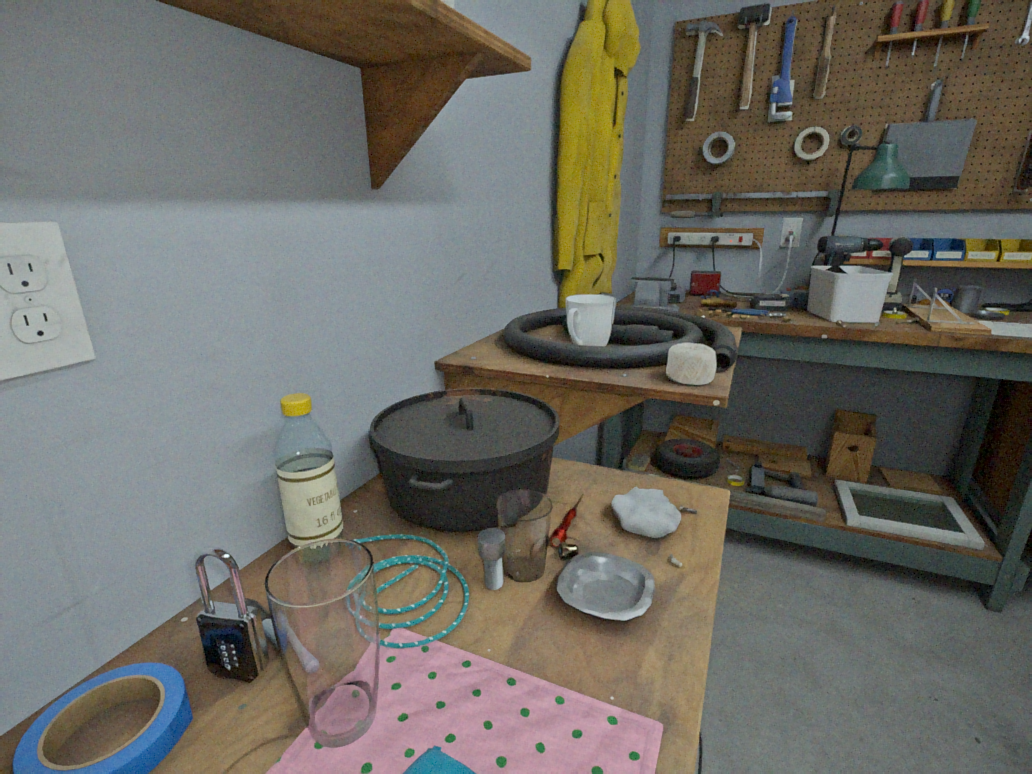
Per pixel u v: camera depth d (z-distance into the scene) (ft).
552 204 4.585
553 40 4.170
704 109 6.982
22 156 1.309
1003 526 5.519
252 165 1.892
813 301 5.970
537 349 3.070
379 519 2.373
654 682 1.543
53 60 1.341
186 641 1.714
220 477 1.931
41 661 1.483
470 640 1.702
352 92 2.288
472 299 3.493
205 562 1.918
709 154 6.945
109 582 1.623
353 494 2.585
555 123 4.420
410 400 2.692
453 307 3.284
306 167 2.113
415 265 2.866
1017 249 6.114
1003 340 4.822
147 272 1.612
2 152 1.275
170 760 1.342
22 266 1.321
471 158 3.259
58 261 1.391
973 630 5.372
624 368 2.954
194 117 1.683
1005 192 5.998
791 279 7.224
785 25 6.371
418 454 2.142
